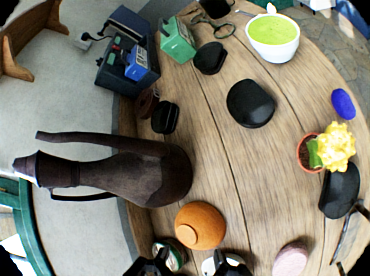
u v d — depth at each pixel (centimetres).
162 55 44.9
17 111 13.2
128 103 46.7
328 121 12.5
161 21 26.8
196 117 29.7
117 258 21.3
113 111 43.3
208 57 25.9
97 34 47.5
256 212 18.0
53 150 21.8
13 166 5.8
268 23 14.5
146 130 41.3
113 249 22.3
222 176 23.5
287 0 61.0
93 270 14.0
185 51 31.3
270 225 15.7
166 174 21.8
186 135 30.7
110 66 35.8
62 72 28.5
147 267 9.3
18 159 6.9
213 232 18.9
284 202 15.4
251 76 22.7
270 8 14.4
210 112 27.7
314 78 14.2
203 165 26.5
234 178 22.5
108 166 18.2
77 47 35.5
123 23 52.1
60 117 25.9
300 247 9.1
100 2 55.0
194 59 28.8
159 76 41.9
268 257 13.4
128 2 66.8
